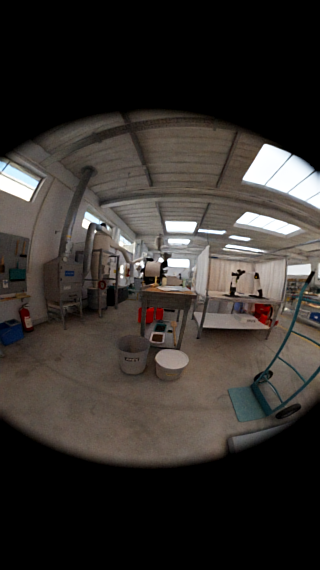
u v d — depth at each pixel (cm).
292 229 241.8
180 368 71.8
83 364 87.9
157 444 18.6
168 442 19.7
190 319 244.2
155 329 152.1
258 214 226.9
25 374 50.3
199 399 53.5
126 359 79.5
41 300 158.2
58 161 81.9
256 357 93.4
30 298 136.9
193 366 96.3
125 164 126.2
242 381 63.4
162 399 56.5
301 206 107.4
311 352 61.9
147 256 912.6
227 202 192.1
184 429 28.6
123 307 317.2
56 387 51.0
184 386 69.6
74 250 221.2
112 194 233.0
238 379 67.2
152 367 96.3
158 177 167.7
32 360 70.3
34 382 46.8
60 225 166.5
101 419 33.9
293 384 35.5
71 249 160.6
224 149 62.6
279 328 159.1
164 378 77.3
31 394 34.7
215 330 184.2
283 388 37.3
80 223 214.6
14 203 70.5
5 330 76.1
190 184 178.2
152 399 56.5
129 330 180.4
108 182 178.3
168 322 182.0
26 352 77.7
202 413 39.8
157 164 125.6
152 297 105.5
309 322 153.2
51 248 163.9
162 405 50.6
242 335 155.7
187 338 159.5
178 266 1075.5
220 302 233.0
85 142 46.1
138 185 196.5
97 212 258.4
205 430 25.2
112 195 237.4
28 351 80.5
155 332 139.8
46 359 79.4
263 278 171.2
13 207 72.4
